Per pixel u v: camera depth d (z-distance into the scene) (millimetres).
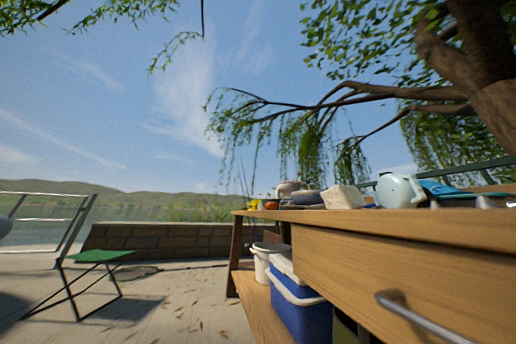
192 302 1045
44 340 712
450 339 105
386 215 180
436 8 2478
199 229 2161
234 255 1232
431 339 139
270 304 760
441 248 144
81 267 1580
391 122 4118
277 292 709
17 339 713
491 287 116
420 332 147
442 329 111
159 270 1541
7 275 1347
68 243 1620
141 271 1531
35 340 711
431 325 115
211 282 1347
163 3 1783
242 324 857
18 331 758
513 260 110
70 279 1313
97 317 872
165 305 1003
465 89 1791
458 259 133
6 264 1591
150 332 779
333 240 265
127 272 1496
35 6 2032
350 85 3345
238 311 967
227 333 790
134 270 1515
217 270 1625
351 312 213
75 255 1035
